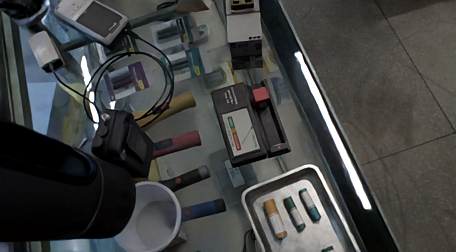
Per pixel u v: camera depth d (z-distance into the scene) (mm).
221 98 539
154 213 518
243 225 990
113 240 1441
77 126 1463
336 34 1632
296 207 489
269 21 618
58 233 310
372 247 481
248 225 989
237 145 511
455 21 1584
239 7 525
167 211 516
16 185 264
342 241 476
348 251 470
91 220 326
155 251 442
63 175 298
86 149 1587
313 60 1602
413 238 1316
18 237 288
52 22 1846
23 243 539
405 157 1415
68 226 311
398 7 1640
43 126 1361
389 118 1475
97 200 325
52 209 291
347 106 1513
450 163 1388
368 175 1409
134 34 609
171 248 992
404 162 1409
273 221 481
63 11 625
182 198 1035
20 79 653
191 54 905
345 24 1643
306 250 478
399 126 1459
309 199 488
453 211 1331
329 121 546
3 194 258
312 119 550
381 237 484
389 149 1433
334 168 522
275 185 507
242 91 539
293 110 1535
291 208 487
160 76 1177
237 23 523
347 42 1612
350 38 1617
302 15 1686
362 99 1515
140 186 476
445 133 1428
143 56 1210
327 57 1599
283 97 1560
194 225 1006
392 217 1348
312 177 506
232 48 528
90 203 319
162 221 512
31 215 279
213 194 1028
